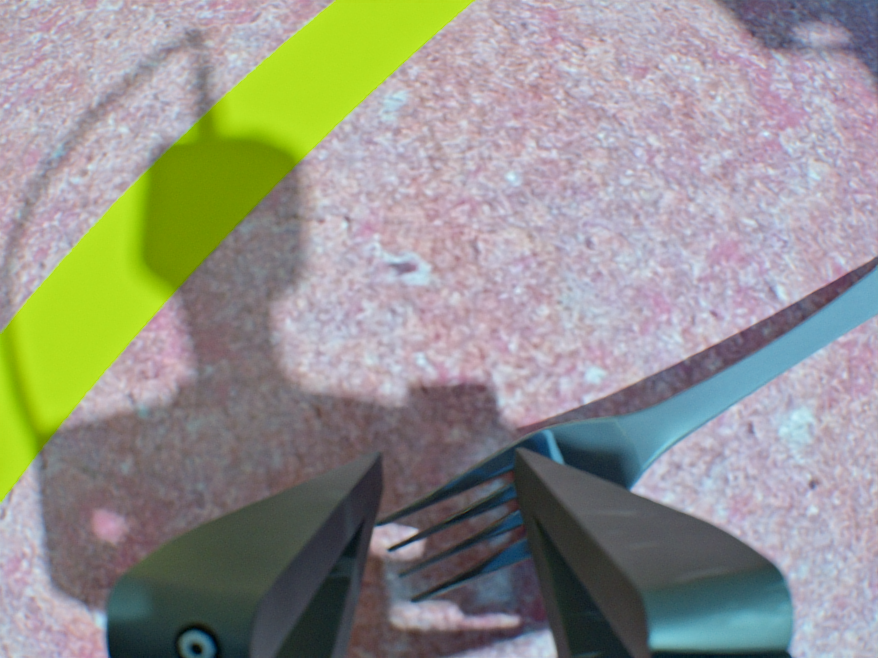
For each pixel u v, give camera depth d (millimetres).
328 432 161
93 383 166
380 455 139
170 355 168
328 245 178
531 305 171
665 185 183
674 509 93
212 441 160
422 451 159
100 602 146
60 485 157
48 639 142
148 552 151
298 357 167
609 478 149
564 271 174
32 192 188
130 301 174
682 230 178
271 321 171
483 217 180
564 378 164
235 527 90
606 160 186
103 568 149
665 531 85
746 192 182
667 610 66
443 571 149
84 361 168
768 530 149
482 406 162
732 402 147
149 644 65
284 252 178
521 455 134
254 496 156
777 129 190
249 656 65
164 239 180
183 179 186
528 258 175
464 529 152
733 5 209
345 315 171
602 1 208
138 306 173
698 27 205
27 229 183
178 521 154
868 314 159
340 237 179
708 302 170
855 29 208
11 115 200
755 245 176
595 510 97
